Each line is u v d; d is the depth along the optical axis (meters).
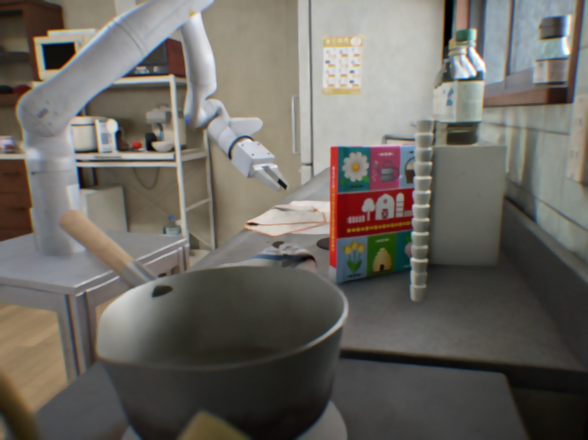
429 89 2.108
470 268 0.759
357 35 2.124
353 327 0.561
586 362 0.459
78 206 0.968
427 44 2.067
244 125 1.067
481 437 0.368
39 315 2.572
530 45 1.040
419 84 2.113
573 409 0.472
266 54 2.876
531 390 0.478
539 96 0.616
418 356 0.497
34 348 2.200
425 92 2.115
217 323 0.442
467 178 0.739
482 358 0.484
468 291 0.663
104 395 0.436
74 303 0.779
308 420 0.315
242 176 3.095
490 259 0.759
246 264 0.657
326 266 0.787
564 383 0.468
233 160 1.080
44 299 0.808
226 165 3.103
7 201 3.026
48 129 0.889
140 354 0.387
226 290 0.442
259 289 0.441
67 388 0.449
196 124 1.157
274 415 0.291
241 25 2.870
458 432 0.374
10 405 0.111
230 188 3.134
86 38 2.663
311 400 0.310
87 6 3.065
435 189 0.753
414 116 2.149
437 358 0.492
